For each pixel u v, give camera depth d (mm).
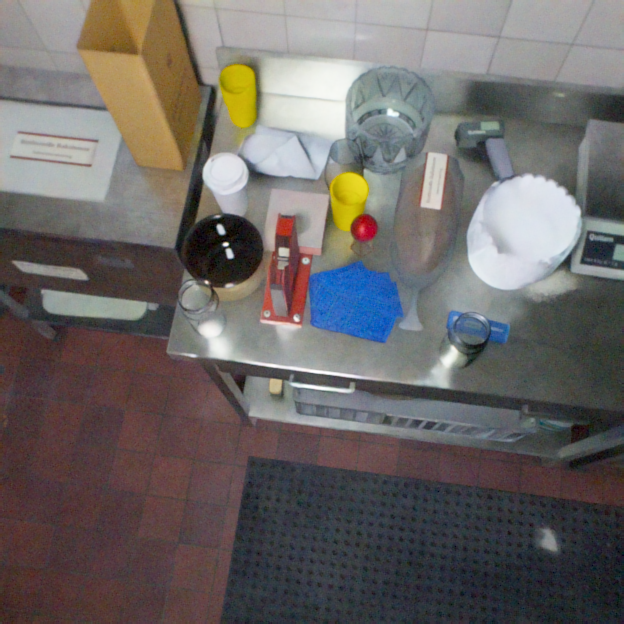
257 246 1069
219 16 1134
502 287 1120
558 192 1042
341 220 1127
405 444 1964
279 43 1177
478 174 1203
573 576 1836
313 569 1849
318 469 1938
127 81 979
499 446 1757
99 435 1982
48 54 1294
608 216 1078
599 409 1072
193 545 1883
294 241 1043
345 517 1891
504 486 1923
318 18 1107
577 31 1058
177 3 1118
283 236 1057
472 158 1213
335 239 1166
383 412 1594
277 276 1132
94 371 2043
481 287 1135
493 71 1171
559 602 1816
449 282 1138
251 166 1165
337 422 1782
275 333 1114
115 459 1960
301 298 1119
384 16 1083
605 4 1001
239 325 1119
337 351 1103
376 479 1925
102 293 1524
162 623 1821
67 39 1244
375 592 1829
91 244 1202
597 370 1088
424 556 1857
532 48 1106
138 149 1161
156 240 1169
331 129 1235
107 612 1831
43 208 1194
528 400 1078
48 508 1919
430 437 1766
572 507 1894
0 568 1869
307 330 1115
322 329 1115
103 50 1014
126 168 1217
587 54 1102
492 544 1864
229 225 1097
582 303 1124
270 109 1250
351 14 1089
